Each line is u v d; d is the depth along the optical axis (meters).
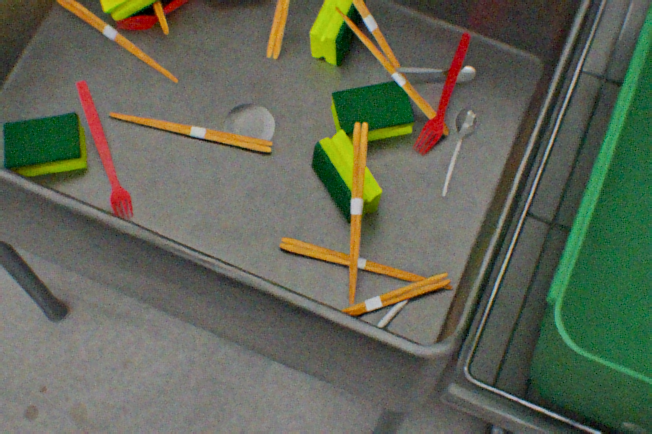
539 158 1.015
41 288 1.660
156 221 1.258
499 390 0.899
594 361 0.651
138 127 1.307
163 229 1.254
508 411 0.888
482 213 1.267
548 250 0.978
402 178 1.284
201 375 1.783
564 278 0.667
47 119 1.262
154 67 1.337
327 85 1.334
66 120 1.261
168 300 1.146
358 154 1.184
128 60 1.345
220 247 1.246
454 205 1.271
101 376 1.780
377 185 1.214
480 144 1.304
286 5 1.308
